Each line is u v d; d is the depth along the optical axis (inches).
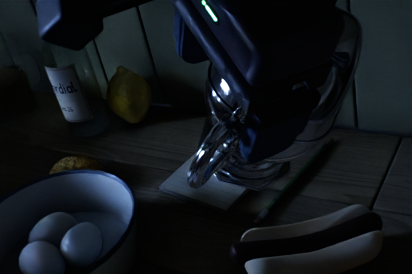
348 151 29.15
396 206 25.45
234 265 24.44
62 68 31.92
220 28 12.27
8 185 32.33
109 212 28.21
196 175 13.39
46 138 35.65
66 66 31.88
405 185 26.41
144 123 34.93
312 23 11.54
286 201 27.03
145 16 32.67
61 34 11.27
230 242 25.57
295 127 14.09
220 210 27.18
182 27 15.08
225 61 12.74
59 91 32.94
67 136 35.38
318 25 11.55
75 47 11.76
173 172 30.49
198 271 24.55
